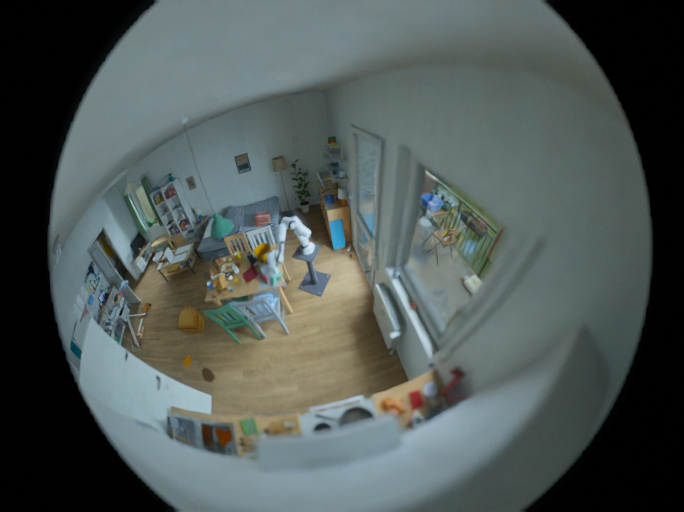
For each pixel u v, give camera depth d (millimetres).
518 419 165
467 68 469
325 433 498
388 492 150
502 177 544
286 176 4263
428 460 239
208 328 2417
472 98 533
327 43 422
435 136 865
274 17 179
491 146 547
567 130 200
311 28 280
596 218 177
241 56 347
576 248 271
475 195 817
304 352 2279
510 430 151
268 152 3752
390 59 659
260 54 393
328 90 2995
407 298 1855
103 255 1417
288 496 158
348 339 2415
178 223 3619
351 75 1275
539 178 378
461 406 610
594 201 175
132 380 516
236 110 2882
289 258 3566
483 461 121
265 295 2315
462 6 99
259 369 2056
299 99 3205
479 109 527
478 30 161
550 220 370
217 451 736
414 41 363
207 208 3990
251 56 382
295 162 3876
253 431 897
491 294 710
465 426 337
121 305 1971
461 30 196
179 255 3041
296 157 4045
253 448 788
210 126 2846
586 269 230
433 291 1470
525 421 142
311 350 2303
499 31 119
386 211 1809
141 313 2327
